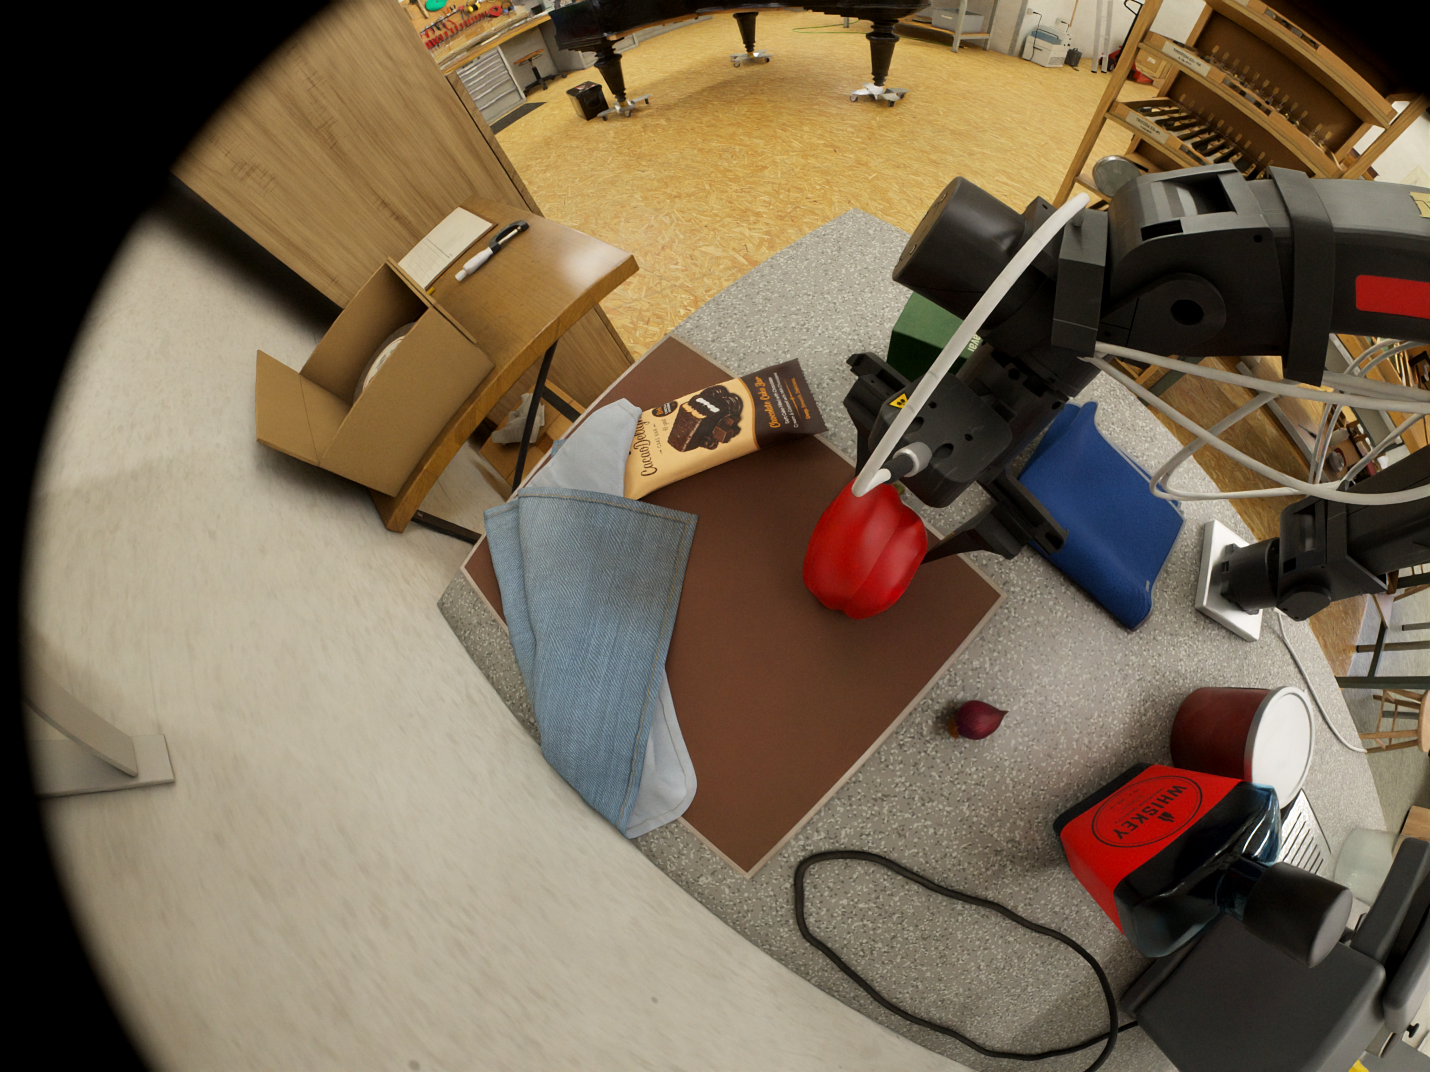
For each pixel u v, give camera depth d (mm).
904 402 163
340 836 115
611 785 308
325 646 175
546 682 287
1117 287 112
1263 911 125
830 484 333
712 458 315
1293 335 77
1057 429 328
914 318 256
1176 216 77
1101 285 115
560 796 299
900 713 322
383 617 251
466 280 340
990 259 131
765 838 317
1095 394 342
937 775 323
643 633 316
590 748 294
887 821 321
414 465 320
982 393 196
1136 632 329
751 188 1354
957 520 335
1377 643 1005
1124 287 110
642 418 310
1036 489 312
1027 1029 306
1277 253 59
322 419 243
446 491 550
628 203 1361
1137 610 308
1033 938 313
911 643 325
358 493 308
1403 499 67
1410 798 1142
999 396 192
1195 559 332
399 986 89
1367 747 1180
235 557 118
